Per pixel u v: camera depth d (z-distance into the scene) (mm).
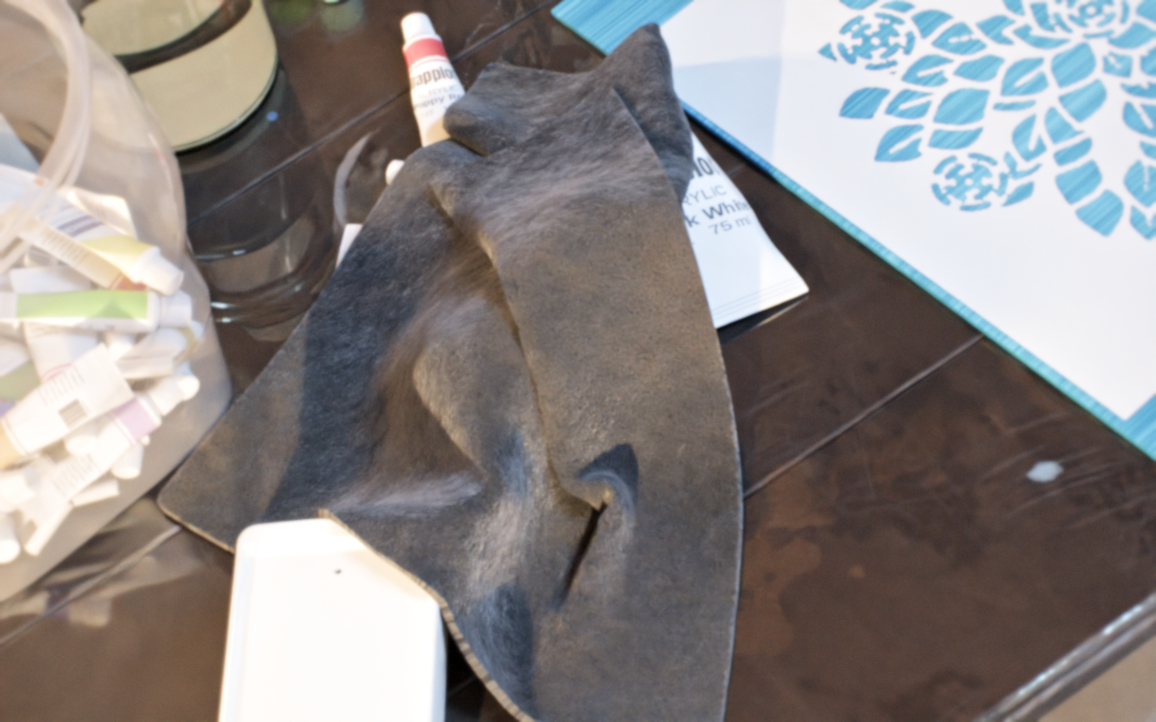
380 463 1295
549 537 1271
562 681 1224
